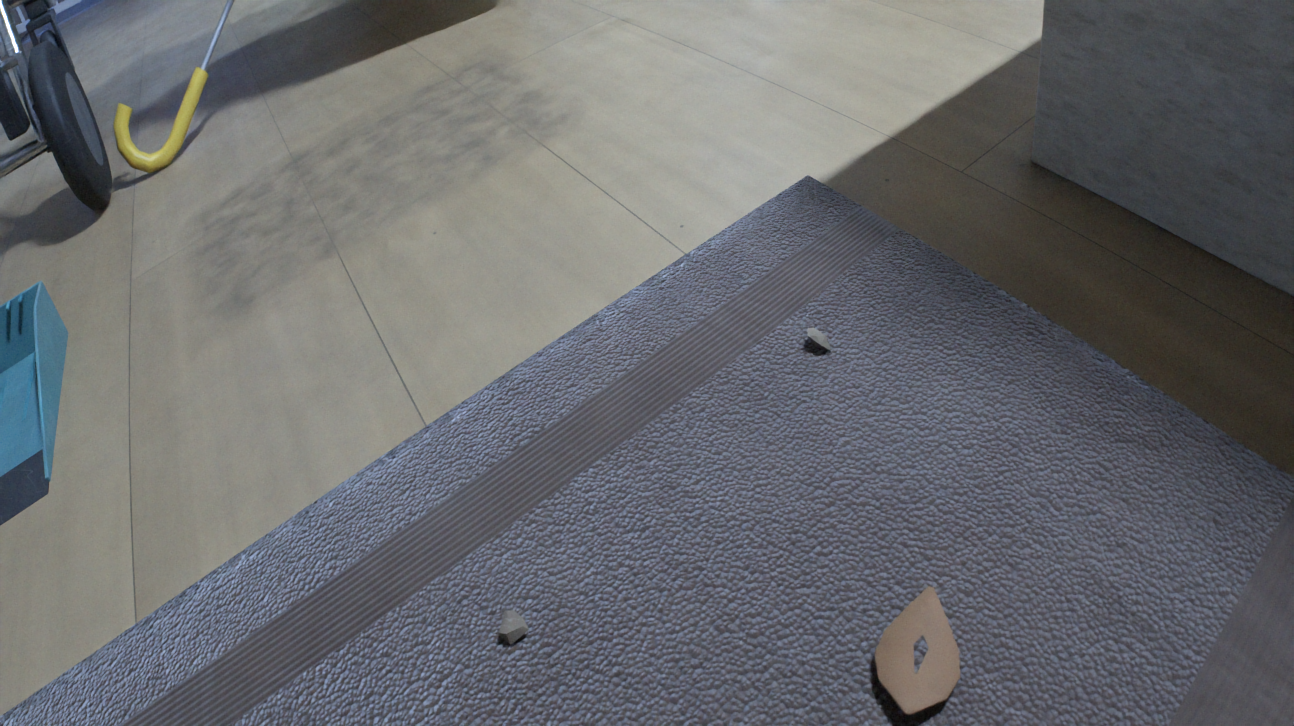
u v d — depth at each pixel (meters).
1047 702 0.249
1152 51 0.391
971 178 0.499
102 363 0.552
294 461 0.427
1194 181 0.395
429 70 0.846
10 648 0.358
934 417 0.353
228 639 0.330
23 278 0.720
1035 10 0.683
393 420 0.436
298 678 0.314
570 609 0.320
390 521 0.367
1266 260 0.370
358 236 0.601
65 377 0.550
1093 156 0.453
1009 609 0.279
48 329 0.553
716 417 0.382
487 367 0.454
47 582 0.390
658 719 0.279
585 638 0.309
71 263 0.713
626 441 0.380
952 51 0.643
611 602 0.319
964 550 0.302
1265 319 0.356
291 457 0.430
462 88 0.783
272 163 0.758
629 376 0.409
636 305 0.450
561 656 0.305
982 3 0.712
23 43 2.152
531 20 0.897
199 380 0.505
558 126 0.668
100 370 0.545
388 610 0.332
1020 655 0.264
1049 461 0.319
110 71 1.359
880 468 0.340
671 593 0.317
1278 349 0.340
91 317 0.613
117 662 0.329
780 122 0.599
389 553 0.353
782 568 0.315
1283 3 0.318
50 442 0.480
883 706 0.264
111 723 0.304
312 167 0.724
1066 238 0.437
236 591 0.350
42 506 0.440
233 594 0.349
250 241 0.641
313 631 0.329
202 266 0.629
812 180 0.510
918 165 0.521
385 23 1.035
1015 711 0.250
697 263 0.468
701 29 0.771
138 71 1.275
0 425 0.514
